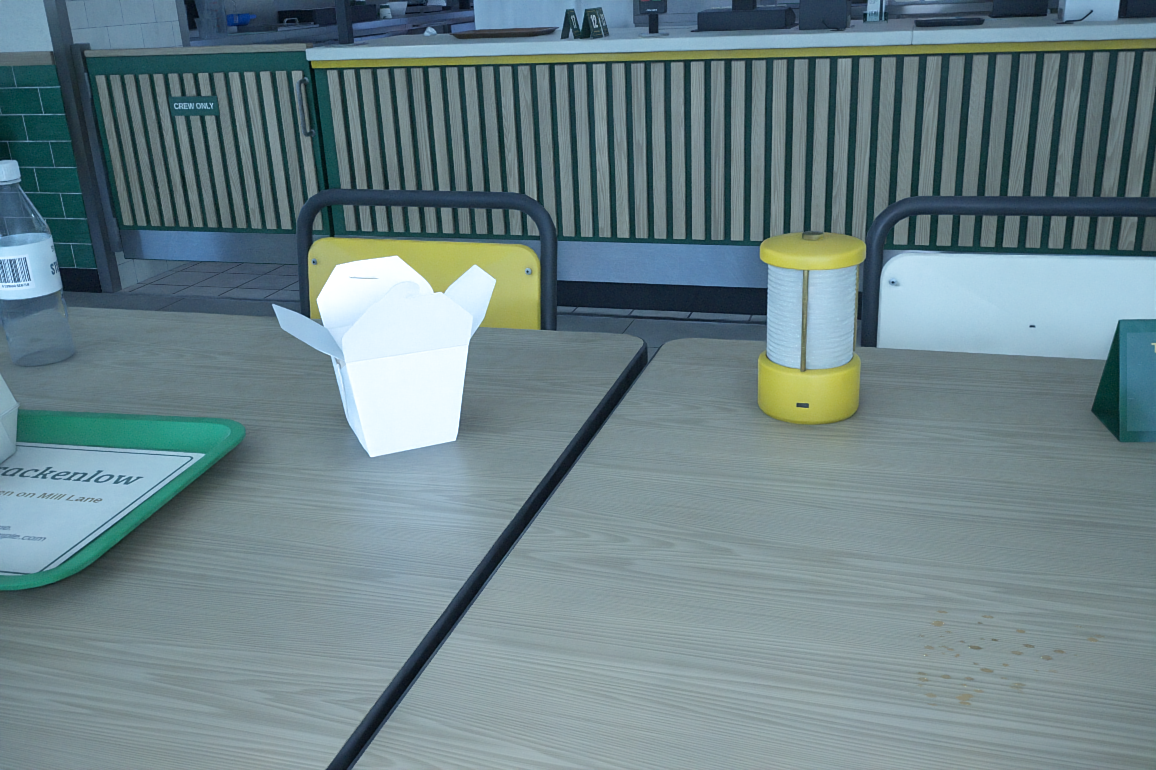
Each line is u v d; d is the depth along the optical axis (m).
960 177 3.317
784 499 0.770
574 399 0.971
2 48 4.122
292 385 1.038
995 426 0.873
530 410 0.951
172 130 4.062
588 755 0.527
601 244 3.729
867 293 1.294
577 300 3.881
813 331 0.874
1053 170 3.234
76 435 0.926
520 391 0.995
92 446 0.912
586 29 3.551
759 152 3.451
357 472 0.846
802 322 0.865
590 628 0.629
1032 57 3.130
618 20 6.239
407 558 0.715
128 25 4.355
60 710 0.579
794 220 3.493
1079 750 0.515
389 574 0.697
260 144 3.970
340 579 0.694
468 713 0.561
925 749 0.520
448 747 0.537
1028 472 0.793
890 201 3.402
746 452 0.848
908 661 0.586
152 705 0.579
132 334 1.219
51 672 0.612
